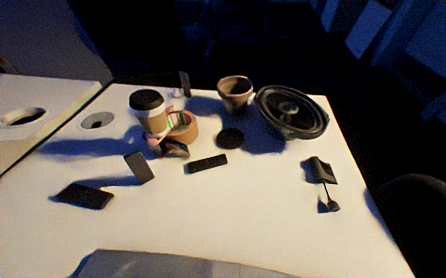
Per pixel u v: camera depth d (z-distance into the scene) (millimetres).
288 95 588
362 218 412
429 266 381
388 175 1327
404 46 2243
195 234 382
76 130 578
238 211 412
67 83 728
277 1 4331
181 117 566
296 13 4003
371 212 422
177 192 441
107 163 498
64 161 504
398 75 2243
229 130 565
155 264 340
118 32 1117
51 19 1096
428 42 2003
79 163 499
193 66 2390
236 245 370
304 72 2321
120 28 1108
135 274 332
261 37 2652
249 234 382
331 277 345
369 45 2580
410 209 404
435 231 375
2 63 1210
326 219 407
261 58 2588
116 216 409
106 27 1094
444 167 1391
